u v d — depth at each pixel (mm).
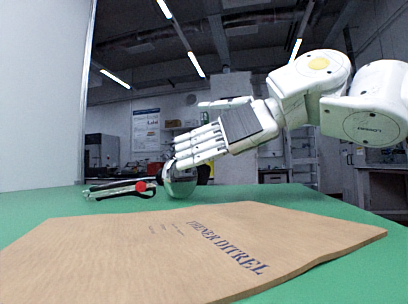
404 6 2322
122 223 211
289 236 151
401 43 2383
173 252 135
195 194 468
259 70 4850
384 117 205
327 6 3379
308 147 4201
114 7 3319
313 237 147
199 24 3408
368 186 2502
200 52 5091
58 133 703
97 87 5929
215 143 329
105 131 5706
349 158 3032
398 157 2116
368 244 133
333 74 238
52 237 155
